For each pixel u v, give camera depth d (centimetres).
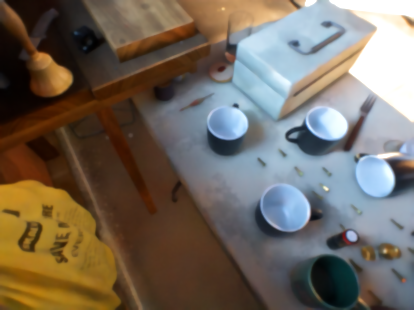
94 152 146.9
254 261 50.5
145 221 127.9
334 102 70.8
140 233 125.0
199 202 56.4
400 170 50.6
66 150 140.5
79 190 129.2
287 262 50.5
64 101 50.4
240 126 60.6
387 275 49.5
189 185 58.3
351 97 71.7
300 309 46.6
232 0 222.9
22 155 106.0
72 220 50.6
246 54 61.8
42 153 126.3
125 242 122.8
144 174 140.5
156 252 120.8
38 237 37.3
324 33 63.9
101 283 45.3
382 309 43.5
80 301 41.6
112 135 66.6
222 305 110.5
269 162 61.3
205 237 124.4
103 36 58.1
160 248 121.7
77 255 43.5
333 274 47.0
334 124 60.1
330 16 67.4
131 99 71.0
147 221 127.9
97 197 133.7
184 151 62.6
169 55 55.9
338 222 54.5
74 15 62.5
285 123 67.1
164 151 63.1
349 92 72.7
